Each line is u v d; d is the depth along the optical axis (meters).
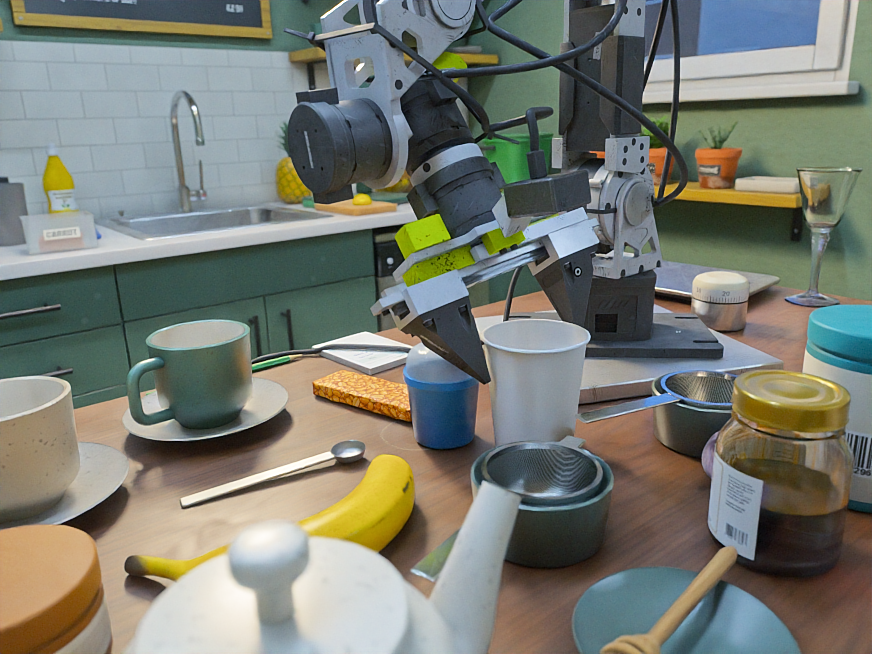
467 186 0.493
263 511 0.454
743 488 0.371
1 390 0.474
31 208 1.930
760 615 0.329
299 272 1.864
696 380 0.566
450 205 0.494
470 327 0.481
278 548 0.192
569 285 0.524
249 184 2.321
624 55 0.604
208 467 0.515
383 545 0.394
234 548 0.193
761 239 2.016
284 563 0.188
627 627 0.334
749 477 0.367
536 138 0.447
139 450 0.545
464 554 0.270
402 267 0.486
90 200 2.021
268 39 2.271
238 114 2.249
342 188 0.479
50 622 0.290
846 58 1.793
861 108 1.750
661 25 0.652
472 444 0.539
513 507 0.276
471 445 0.537
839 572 0.377
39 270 1.431
